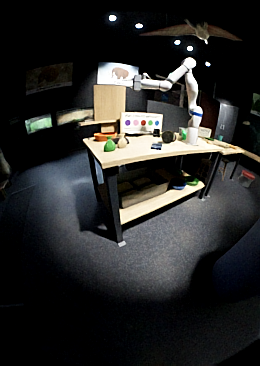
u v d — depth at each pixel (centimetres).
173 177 146.3
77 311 46.7
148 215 123.2
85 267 74.7
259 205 142.4
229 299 47.5
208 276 70.6
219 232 105.1
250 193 170.9
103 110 91.0
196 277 71.3
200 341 30.5
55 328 31.1
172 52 196.5
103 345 30.5
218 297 55.2
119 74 225.9
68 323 37.7
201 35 43.5
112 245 93.2
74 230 100.9
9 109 120.7
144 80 54.3
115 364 19.3
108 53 165.2
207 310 48.9
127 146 70.0
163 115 125.8
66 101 208.3
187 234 104.7
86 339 31.6
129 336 38.1
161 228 110.3
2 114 113.0
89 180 173.4
